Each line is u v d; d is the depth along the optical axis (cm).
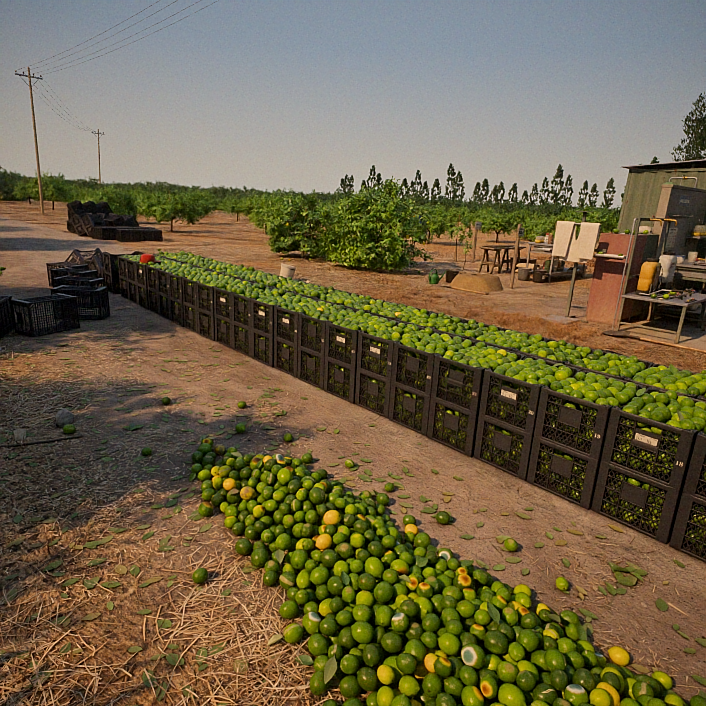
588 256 708.0
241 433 344.4
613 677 156.8
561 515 270.4
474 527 256.3
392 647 170.8
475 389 315.4
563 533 255.8
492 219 2227.7
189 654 178.7
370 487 287.0
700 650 192.4
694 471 236.6
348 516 230.8
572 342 622.3
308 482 252.4
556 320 733.6
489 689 151.6
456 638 167.9
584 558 238.4
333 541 217.7
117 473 288.8
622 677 162.3
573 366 328.7
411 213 1160.5
